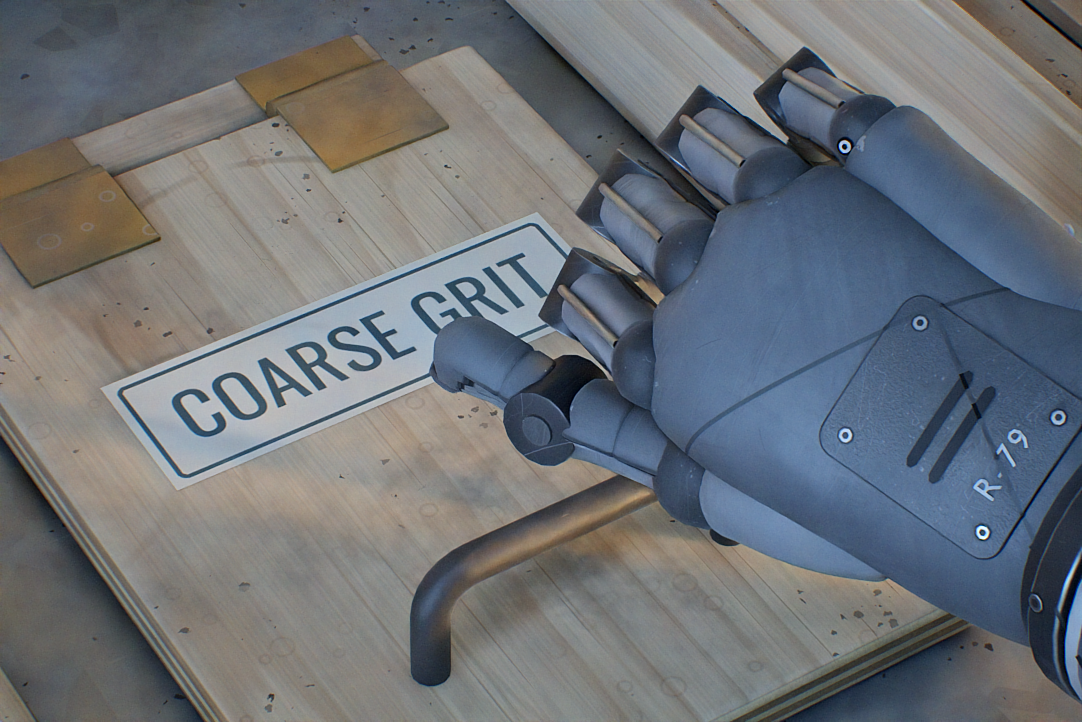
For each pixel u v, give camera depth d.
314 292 0.880
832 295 0.578
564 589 0.800
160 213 0.904
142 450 0.834
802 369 0.578
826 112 0.604
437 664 0.771
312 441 0.837
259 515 0.817
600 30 0.953
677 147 0.635
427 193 0.912
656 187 0.632
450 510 0.820
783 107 0.624
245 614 0.792
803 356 0.578
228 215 0.904
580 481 0.828
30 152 0.930
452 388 0.643
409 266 0.888
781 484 0.583
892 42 0.815
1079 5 1.000
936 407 0.567
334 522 0.816
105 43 0.992
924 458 0.568
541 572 0.804
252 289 0.881
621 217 0.629
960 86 0.794
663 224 0.609
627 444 0.619
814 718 0.795
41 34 0.995
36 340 0.864
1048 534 0.550
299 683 0.776
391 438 0.839
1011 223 0.579
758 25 0.871
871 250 0.578
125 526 0.813
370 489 0.825
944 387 0.567
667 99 0.932
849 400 0.573
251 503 0.820
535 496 0.824
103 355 0.860
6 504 0.845
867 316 0.575
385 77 0.949
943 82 0.801
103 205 0.904
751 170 0.594
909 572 0.576
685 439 0.594
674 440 0.598
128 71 0.982
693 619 0.793
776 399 0.580
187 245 0.894
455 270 0.887
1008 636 0.576
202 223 0.901
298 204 0.908
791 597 0.799
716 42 0.894
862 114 0.592
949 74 0.797
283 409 0.845
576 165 0.923
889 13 0.811
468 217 0.905
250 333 0.867
